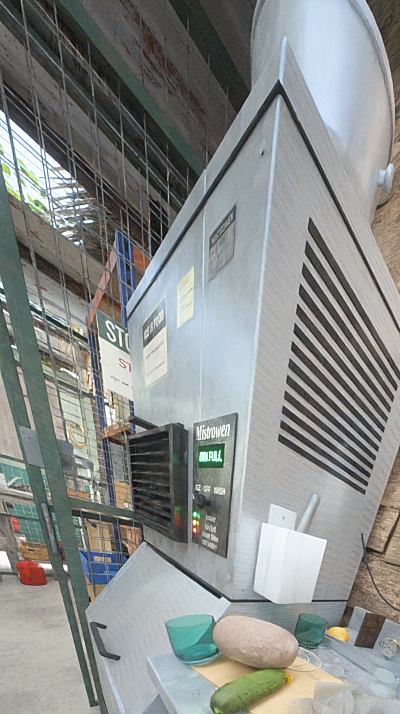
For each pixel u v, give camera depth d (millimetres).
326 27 330
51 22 482
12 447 2001
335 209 321
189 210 383
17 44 752
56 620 1876
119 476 2631
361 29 335
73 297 1774
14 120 851
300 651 583
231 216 322
